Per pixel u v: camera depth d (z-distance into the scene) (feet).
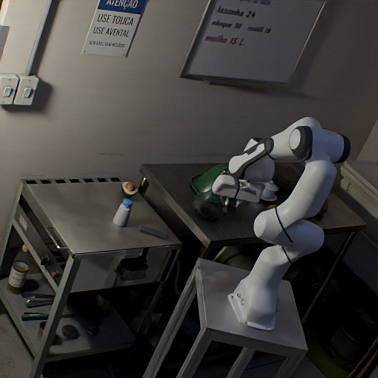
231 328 8.400
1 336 11.193
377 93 13.747
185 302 9.634
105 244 9.517
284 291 9.446
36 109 9.665
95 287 9.688
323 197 8.048
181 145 11.639
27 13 8.706
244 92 11.702
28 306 10.757
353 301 13.441
